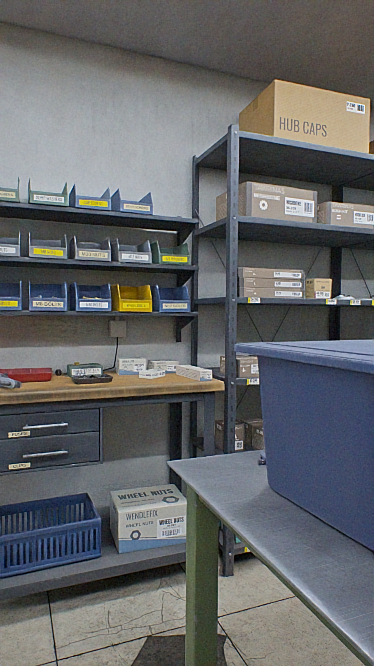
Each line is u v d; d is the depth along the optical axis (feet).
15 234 6.778
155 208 7.573
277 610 5.902
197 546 2.739
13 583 5.578
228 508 2.220
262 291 6.812
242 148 6.898
